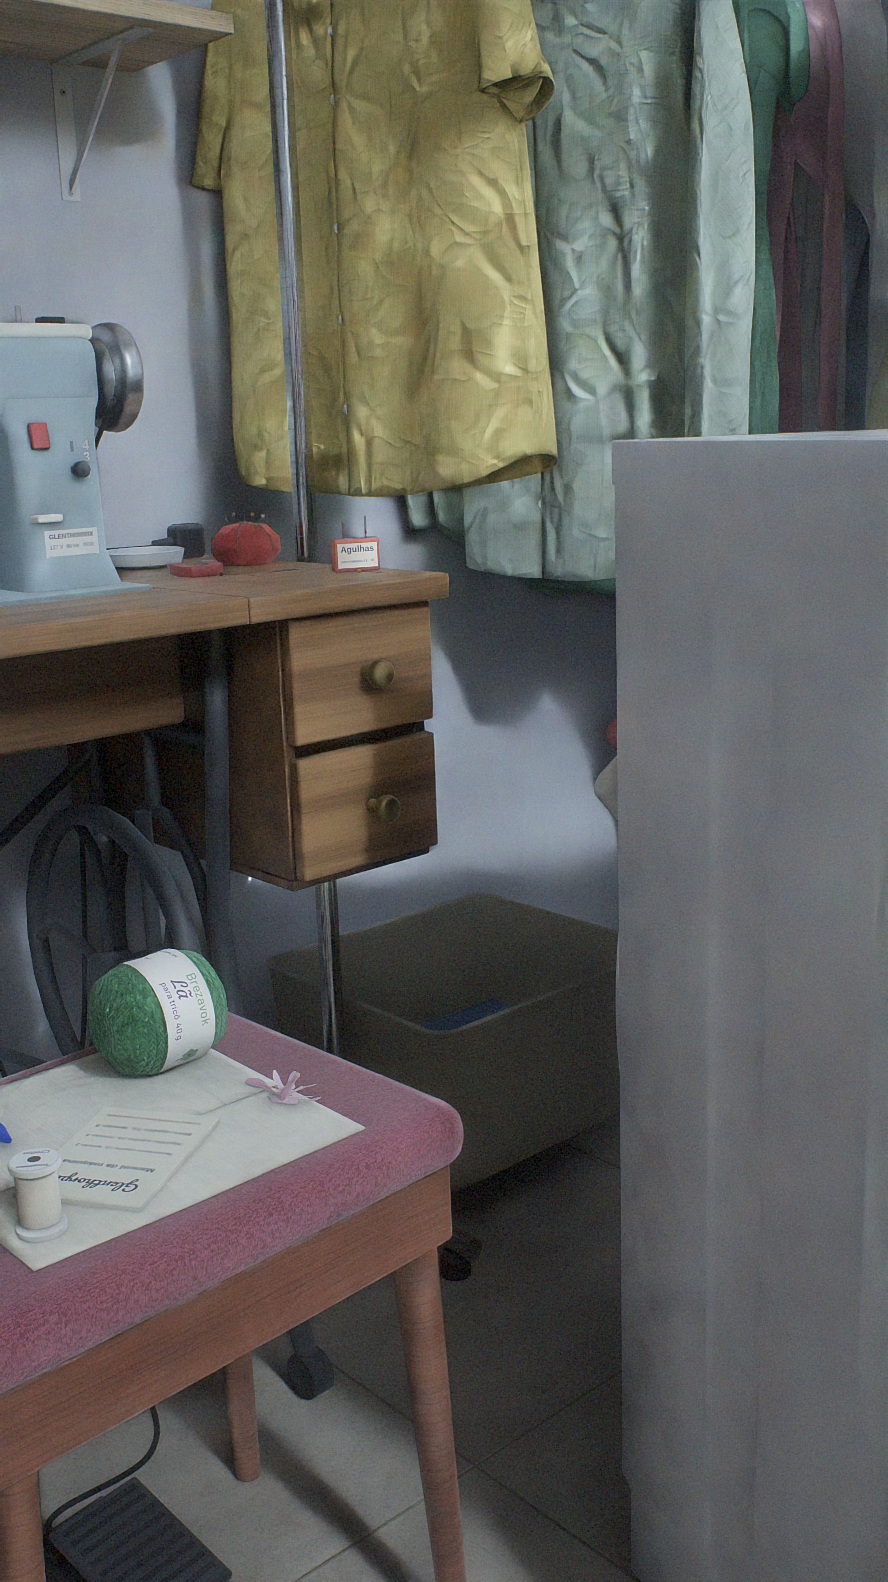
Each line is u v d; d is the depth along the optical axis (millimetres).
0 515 1278
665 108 1560
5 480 1259
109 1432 1354
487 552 1849
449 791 2106
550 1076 1704
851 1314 873
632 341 1619
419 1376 1044
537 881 2257
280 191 1464
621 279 1621
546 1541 1202
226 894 1356
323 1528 1225
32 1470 808
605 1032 1757
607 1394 1384
